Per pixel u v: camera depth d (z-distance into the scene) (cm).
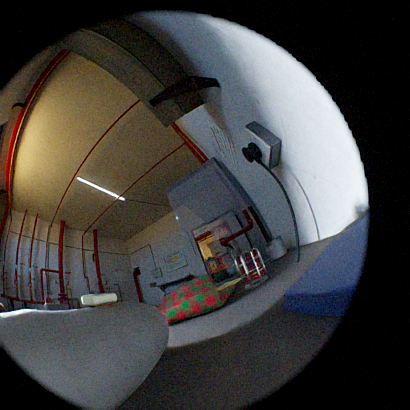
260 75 6.5
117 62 15.7
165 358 7.3
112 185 238.3
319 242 12.1
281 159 19.3
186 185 304.4
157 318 9.1
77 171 171.3
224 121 34.6
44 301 137.0
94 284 280.2
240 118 24.3
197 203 345.8
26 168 121.1
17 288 98.3
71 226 299.3
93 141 151.0
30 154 108.9
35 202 185.1
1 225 108.1
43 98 56.3
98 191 238.1
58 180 177.1
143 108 133.1
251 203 69.6
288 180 20.7
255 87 10.2
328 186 7.4
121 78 21.5
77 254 285.2
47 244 222.4
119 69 18.3
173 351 8.5
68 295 205.6
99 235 381.4
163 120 39.4
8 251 120.0
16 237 151.1
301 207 19.1
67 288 213.7
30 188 154.4
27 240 176.7
